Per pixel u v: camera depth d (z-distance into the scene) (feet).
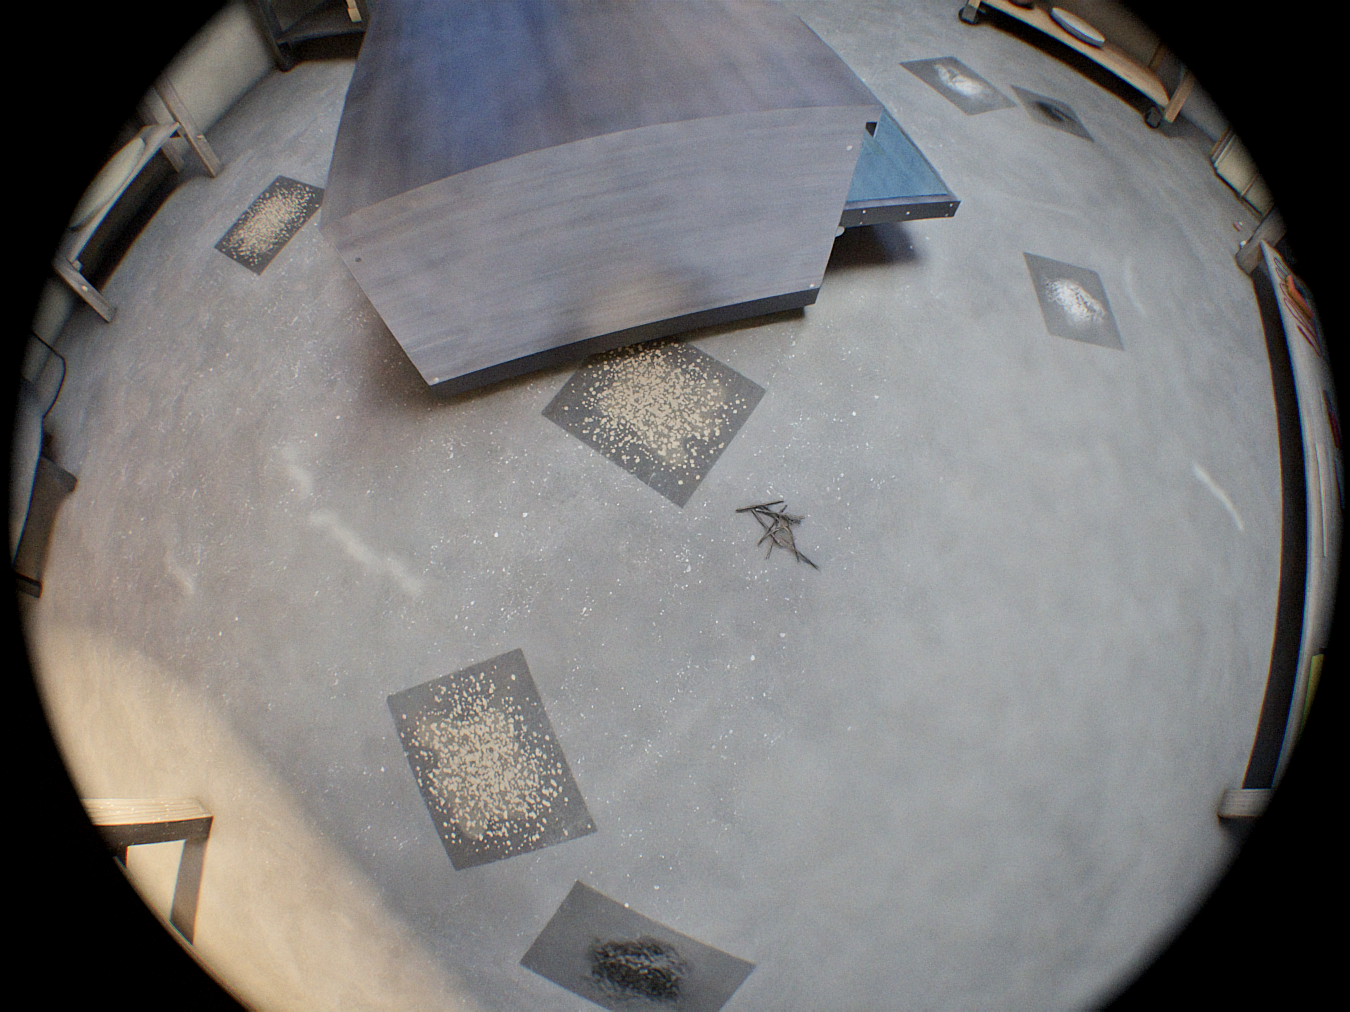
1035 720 2.679
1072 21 4.425
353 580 2.946
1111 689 2.700
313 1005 2.065
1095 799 2.498
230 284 3.665
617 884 2.480
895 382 3.282
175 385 3.387
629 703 2.769
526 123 1.859
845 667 2.809
